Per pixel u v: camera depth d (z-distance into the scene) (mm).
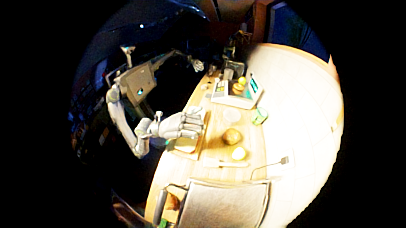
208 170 320
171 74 2721
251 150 383
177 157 353
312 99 101
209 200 128
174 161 338
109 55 1366
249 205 100
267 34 478
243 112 575
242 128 481
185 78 2885
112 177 460
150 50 2934
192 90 2316
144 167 896
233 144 399
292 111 224
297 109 191
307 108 131
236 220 66
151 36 3617
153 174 858
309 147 90
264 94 512
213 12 842
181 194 229
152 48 2738
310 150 80
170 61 2552
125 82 334
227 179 288
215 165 303
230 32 1787
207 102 628
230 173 307
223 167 330
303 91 149
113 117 272
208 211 101
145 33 2699
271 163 279
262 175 275
